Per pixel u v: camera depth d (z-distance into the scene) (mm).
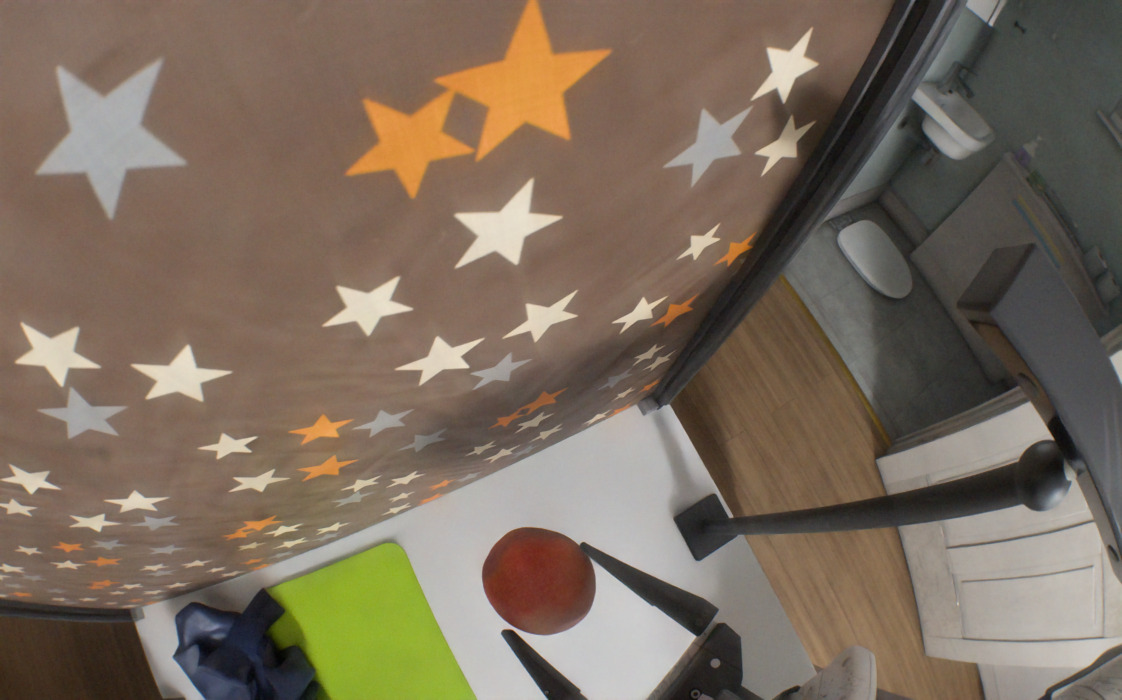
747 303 279
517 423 336
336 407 172
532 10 71
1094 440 58
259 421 148
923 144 1261
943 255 1593
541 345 223
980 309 84
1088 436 60
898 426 1409
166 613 347
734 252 240
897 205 1852
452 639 397
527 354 224
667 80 104
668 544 455
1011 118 1039
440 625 403
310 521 312
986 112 1150
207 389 114
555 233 144
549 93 92
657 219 168
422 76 74
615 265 185
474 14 67
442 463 337
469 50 73
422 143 88
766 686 378
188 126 53
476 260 136
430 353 174
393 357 161
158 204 60
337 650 372
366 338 142
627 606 423
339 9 53
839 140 161
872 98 135
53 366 61
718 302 308
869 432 1396
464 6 64
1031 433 685
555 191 125
